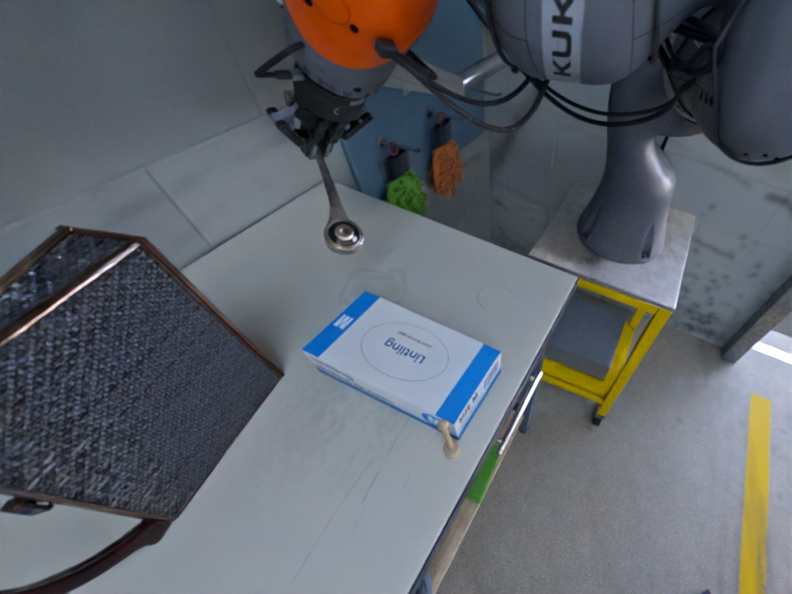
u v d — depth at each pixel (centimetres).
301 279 63.2
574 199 103.3
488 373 50.7
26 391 26.6
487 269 70.6
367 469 46.6
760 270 138.8
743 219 127.0
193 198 59.5
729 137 33.7
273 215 71.6
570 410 146.5
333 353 48.6
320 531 42.0
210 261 62.9
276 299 60.1
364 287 64.0
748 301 151.3
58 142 44.4
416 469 47.3
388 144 88.8
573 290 71.5
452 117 99.8
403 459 47.8
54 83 42.4
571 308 137.4
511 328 62.9
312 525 42.2
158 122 52.0
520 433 138.1
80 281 28.2
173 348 36.3
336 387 52.5
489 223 175.0
